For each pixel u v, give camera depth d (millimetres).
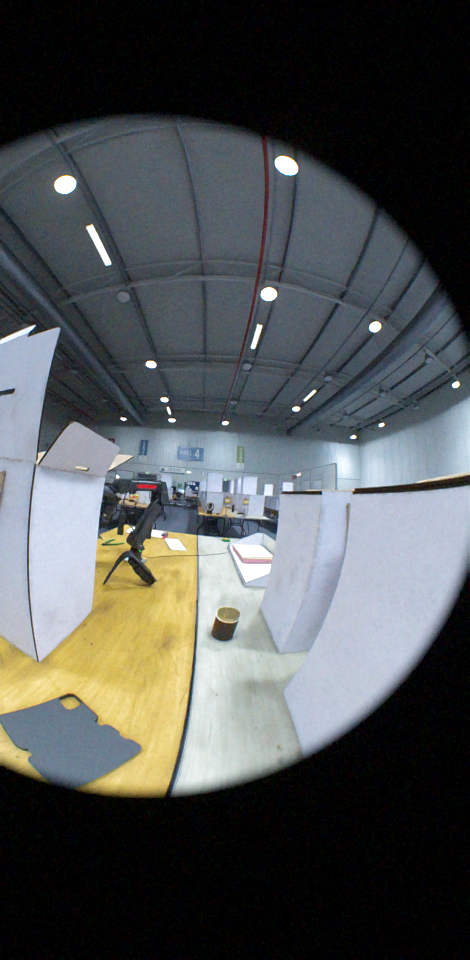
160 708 150
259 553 989
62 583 329
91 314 8061
